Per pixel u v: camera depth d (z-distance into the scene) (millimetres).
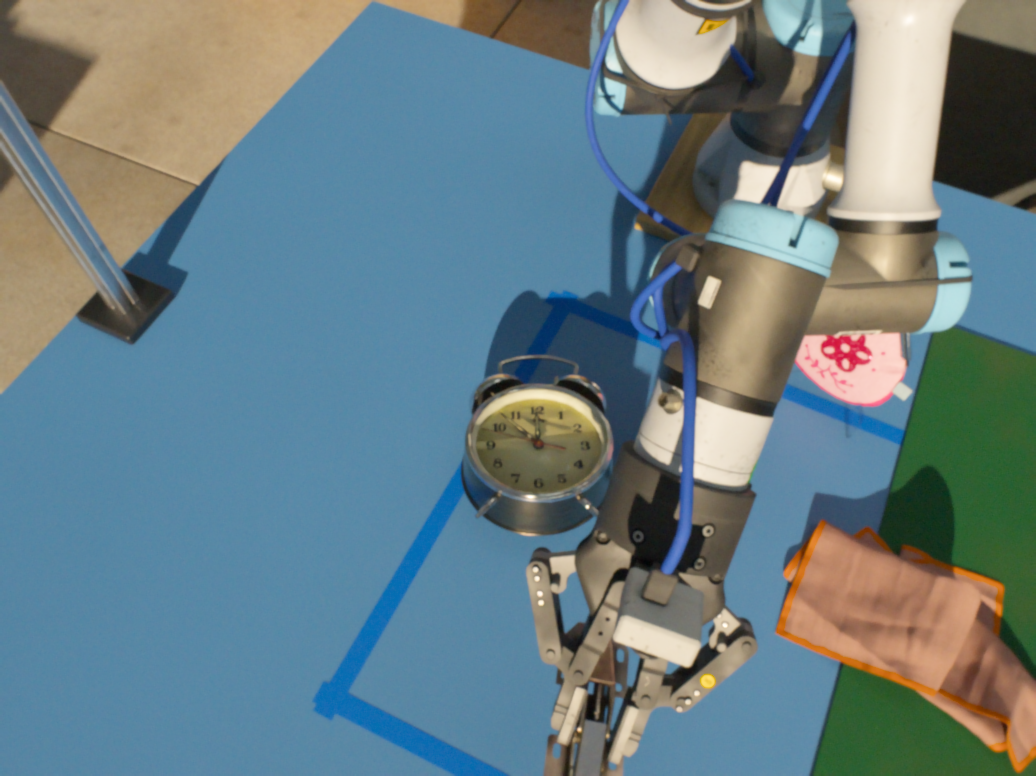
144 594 619
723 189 773
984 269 792
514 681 591
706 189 790
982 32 1415
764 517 658
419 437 690
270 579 626
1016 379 725
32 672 589
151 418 695
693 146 851
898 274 482
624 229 811
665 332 462
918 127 463
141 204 1849
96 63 2089
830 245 400
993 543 647
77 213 644
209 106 2015
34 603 614
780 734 575
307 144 864
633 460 426
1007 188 1653
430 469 675
